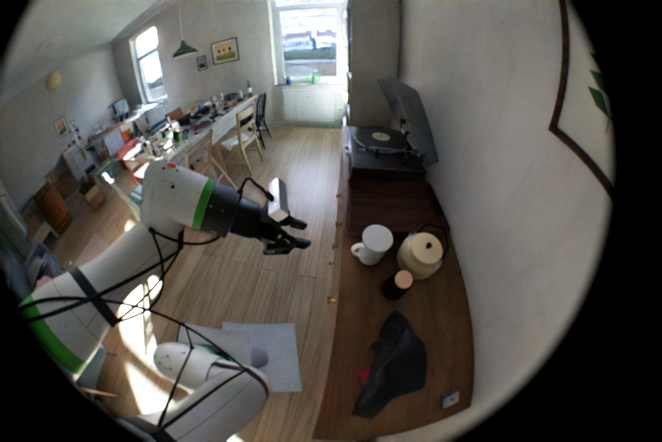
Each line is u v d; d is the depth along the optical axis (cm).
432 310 30.5
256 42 266.0
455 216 50.1
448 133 58.8
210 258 132.4
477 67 34.7
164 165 26.4
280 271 124.8
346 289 42.0
